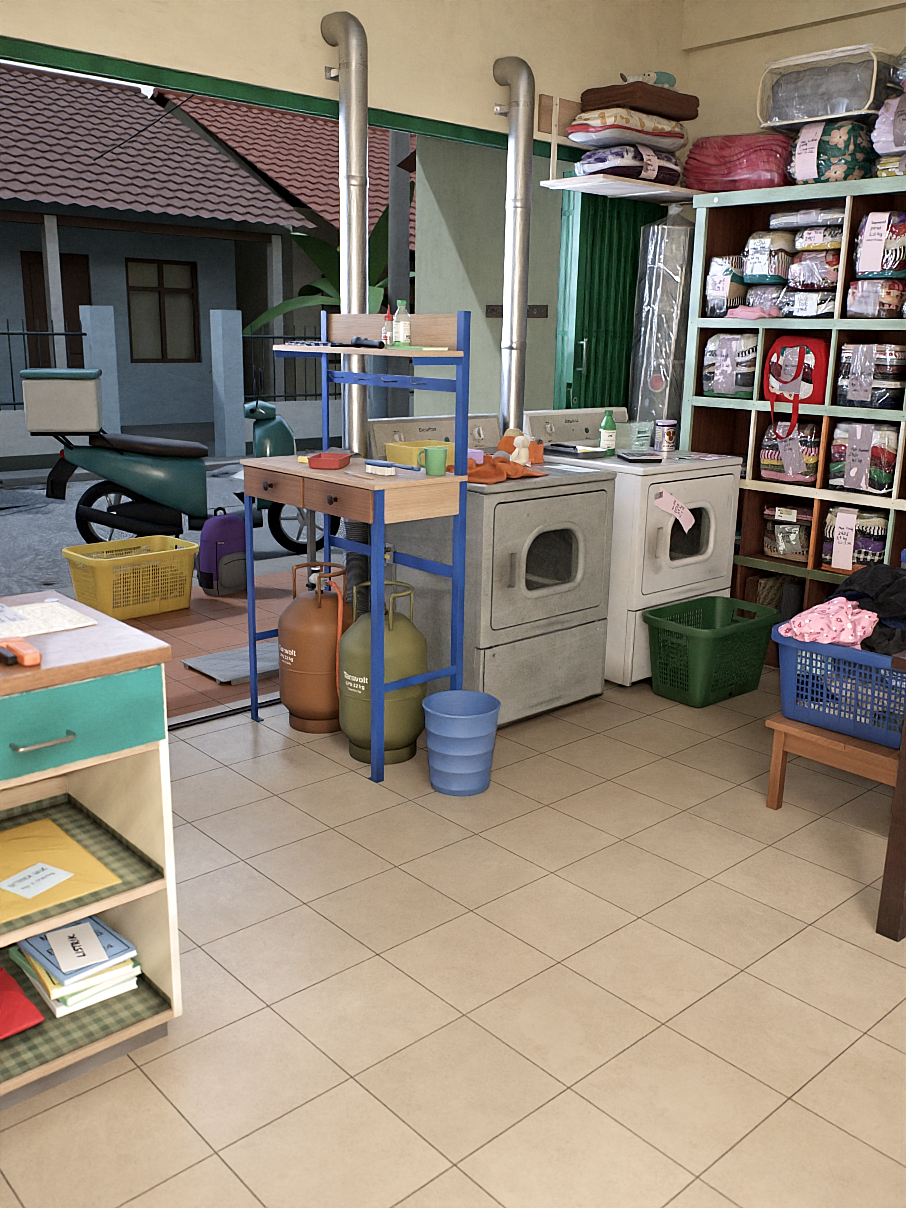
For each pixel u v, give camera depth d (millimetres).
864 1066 2140
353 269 3750
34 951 2186
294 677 3768
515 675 3856
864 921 2674
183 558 5377
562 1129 1954
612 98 4345
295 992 2340
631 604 4261
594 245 4846
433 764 3353
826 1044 2205
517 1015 2277
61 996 2096
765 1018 2285
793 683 3191
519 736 3851
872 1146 1928
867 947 2560
